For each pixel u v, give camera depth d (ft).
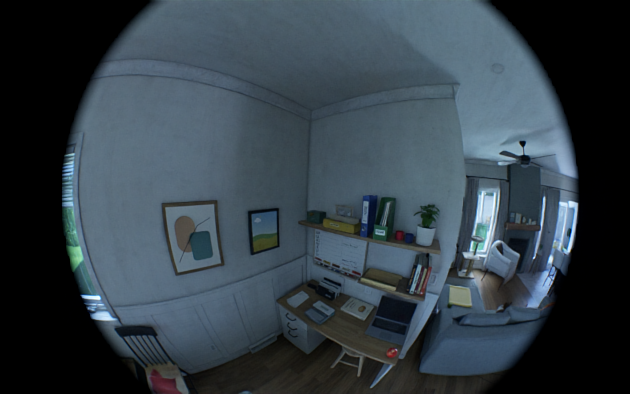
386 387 1.801
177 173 2.208
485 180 7.107
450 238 2.645
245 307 3.494
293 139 4.674
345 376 2.576
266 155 3.965
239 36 1.419
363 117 3.937
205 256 2.694
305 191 5.321
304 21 1.326
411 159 3.227
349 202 4.384
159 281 1.713
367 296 4.012
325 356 3.532
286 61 2.366
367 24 1.292
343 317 3.437
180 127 2.090
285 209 4.668
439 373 1.418
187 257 2.340
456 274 7.472
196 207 2.557
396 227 3.535
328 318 3.411
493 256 5.083
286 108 4.238
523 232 4.042
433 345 2.219
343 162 4.450
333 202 4.737
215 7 0.592
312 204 5.290
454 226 2.594
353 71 2.666
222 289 2.975
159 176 1.884
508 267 3.540
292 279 5.059
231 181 3.250
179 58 1.302
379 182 3.794
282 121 4.243
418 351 2.963
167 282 1.874
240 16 0.973
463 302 3.499
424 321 2.749
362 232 3.344
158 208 1.898
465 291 4.108
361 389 1.937
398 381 1.910
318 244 5.136
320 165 5.001
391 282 3.094
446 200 2.730
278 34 1.575
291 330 3.859
